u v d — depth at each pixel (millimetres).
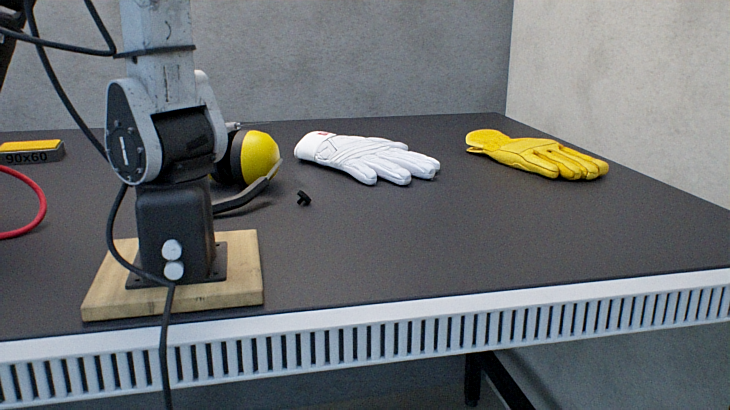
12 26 645
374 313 533
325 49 1408
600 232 710
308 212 779
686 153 957
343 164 936
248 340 501
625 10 1075
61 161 1028
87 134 531
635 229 720
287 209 790
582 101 1225
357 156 940
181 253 535
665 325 590
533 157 946
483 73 1517
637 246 670
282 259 637
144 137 500
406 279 591
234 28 1348
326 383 1695
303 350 515
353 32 1411
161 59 508
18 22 657
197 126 547
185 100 538
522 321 553
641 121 1055
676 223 739
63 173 957
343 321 519
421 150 1101
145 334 499
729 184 879
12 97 1288
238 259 598
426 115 1439
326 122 1357
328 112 1456
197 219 529
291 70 1405
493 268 615
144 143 500
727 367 907
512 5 1479
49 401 480
